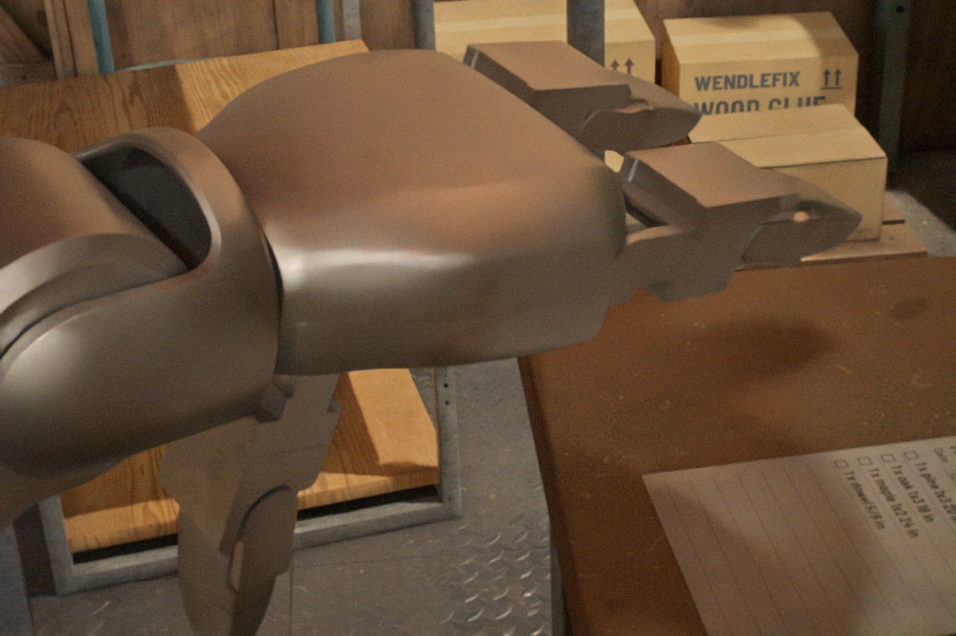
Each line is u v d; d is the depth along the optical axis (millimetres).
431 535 2008
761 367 672
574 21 1160
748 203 362
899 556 561
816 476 604
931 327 694
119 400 283
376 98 347
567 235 325
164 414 293
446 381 1937
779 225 376
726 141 2424
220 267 292
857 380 660
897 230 2444
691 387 661
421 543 1995
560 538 604
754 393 655
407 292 313
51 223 277
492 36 2507
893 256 2385
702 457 618
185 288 287
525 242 320
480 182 325
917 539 569
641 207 358
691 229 354
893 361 671
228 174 301
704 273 366
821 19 2678
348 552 1986
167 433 300
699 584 553
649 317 712
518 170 332
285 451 349
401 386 2191
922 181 2812
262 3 2689
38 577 1971
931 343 682
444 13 2608
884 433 627
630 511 591
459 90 357
